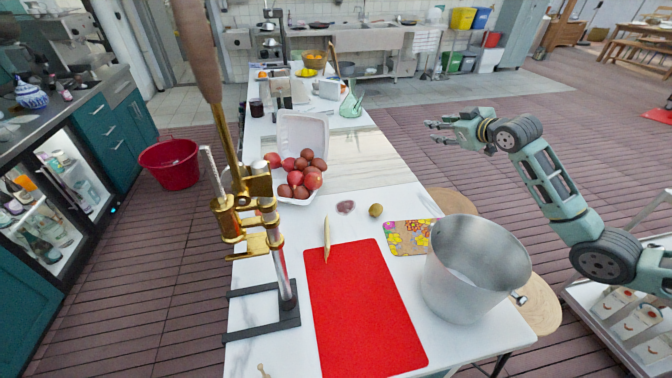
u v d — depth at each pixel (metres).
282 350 0.613
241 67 4.651
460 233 0.700
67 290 1.640
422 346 0.616
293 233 0.886
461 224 0.683
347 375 0.572
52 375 1.337
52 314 1.466
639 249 0.516
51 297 1.474
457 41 5.187
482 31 5.168
